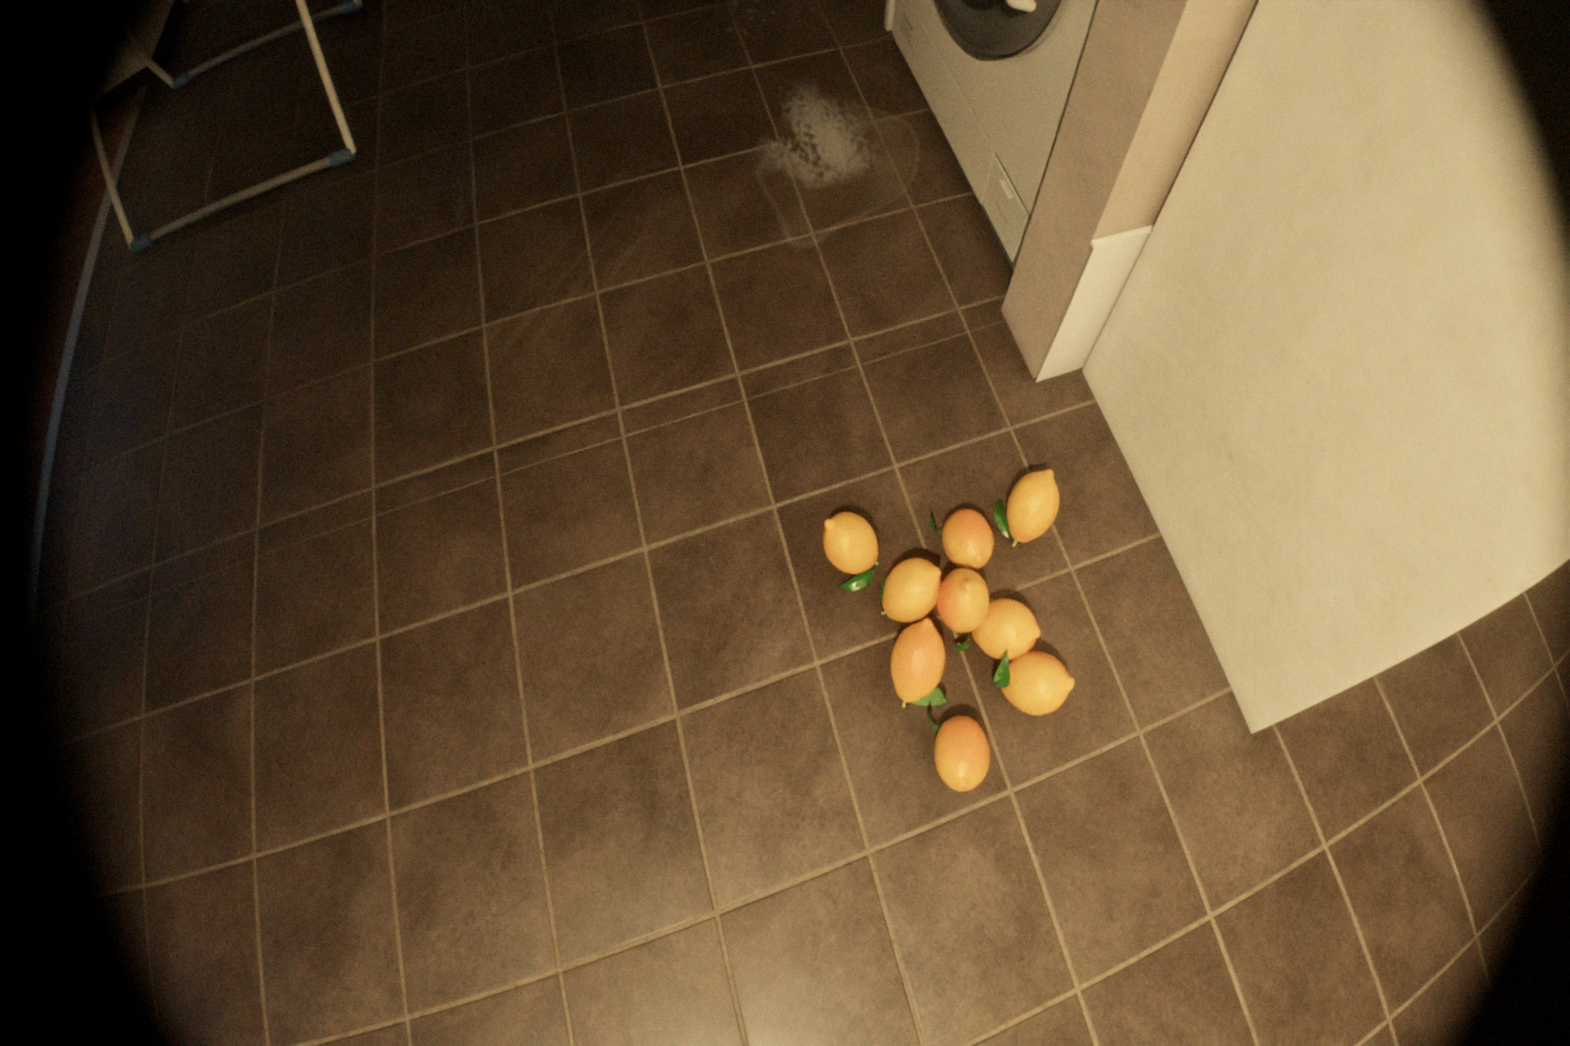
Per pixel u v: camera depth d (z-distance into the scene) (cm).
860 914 78.8
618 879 79.6
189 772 81.6
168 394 104.3
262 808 80.6
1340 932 77.5
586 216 119.4
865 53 138.3
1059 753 86.2
